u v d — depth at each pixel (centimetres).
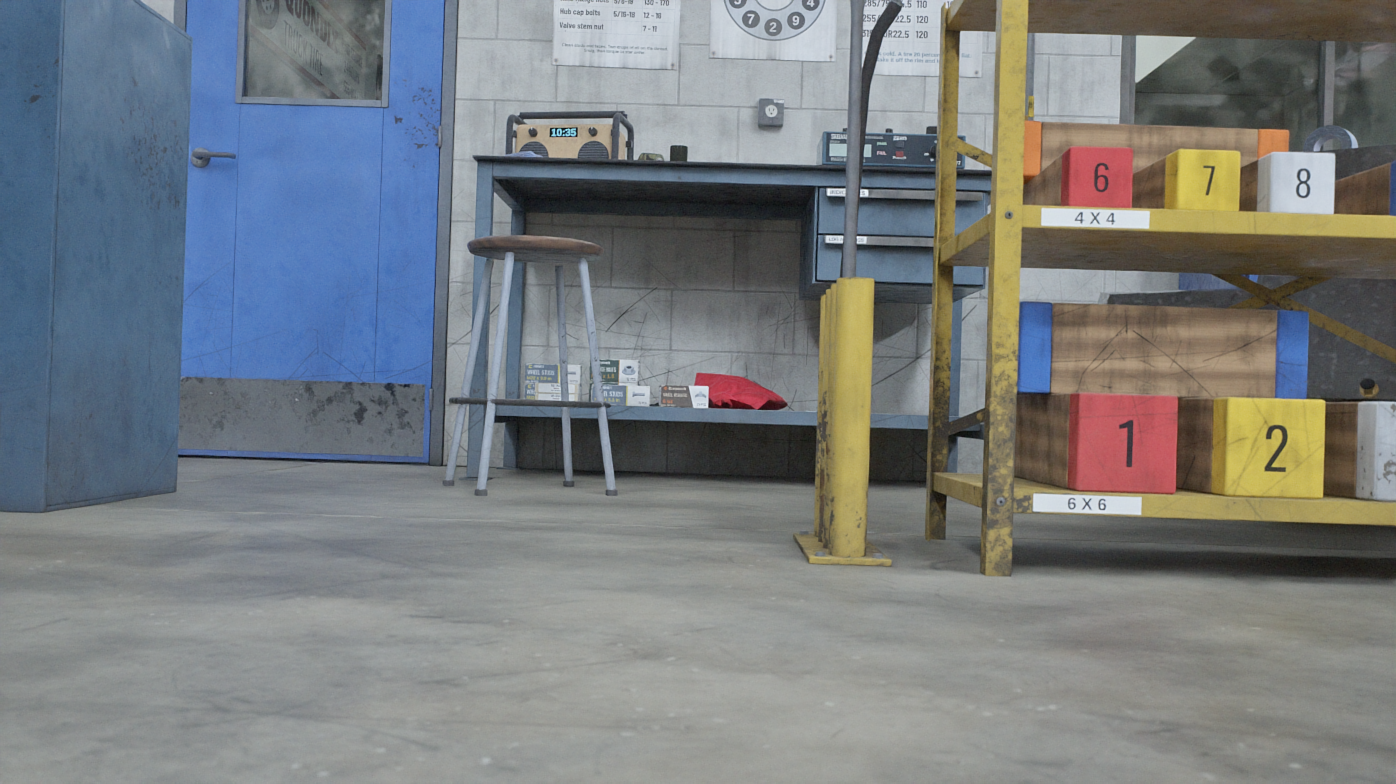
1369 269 212.1
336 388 420.4
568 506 272.7
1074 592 162.6
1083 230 178.6
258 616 126.1
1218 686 107.2
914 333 418.5
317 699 92.5
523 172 353.8
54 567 155.8
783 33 419.9
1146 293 357.5
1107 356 194.0
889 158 353.5
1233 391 194.7
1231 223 177.2
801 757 81.1
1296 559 211.6
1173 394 194.4
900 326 418.6
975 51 418.9
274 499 266.6
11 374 222.3
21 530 194.6
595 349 311.2
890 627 131.5
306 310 421.0
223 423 420.8
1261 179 182.4
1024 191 209.8
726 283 419.7
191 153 421.5
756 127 420.1
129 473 254.8
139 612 126.2
